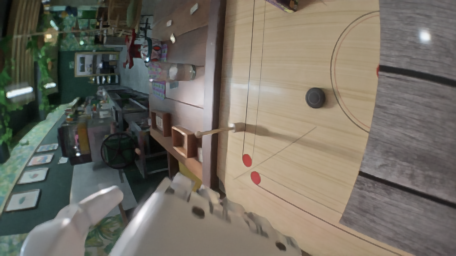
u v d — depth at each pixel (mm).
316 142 258
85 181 1435
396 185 167
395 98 164
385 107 176
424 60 127
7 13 1118
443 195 113
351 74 205
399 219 160
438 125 123
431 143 131
